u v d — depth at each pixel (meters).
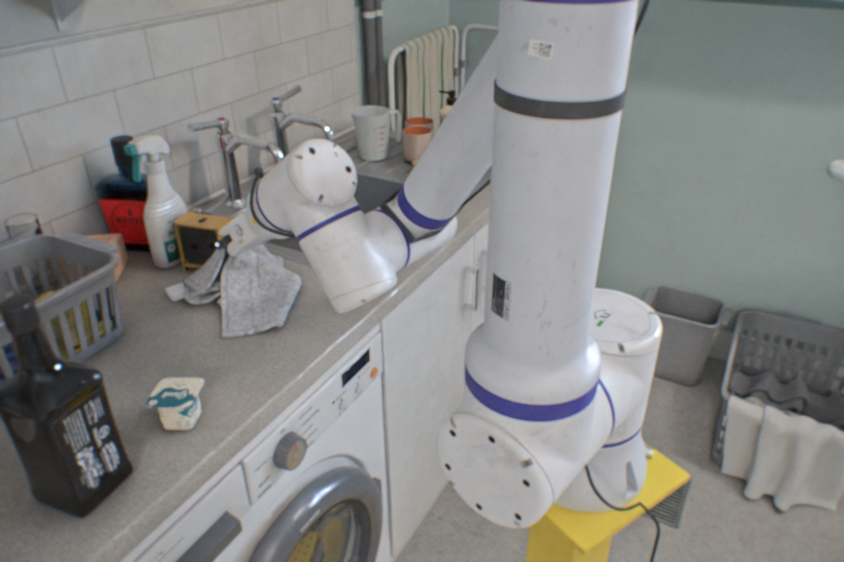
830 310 2.232
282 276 1.212
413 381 1.437
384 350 1.279
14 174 1.164
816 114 1.997
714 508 1.893
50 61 1.172
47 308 0.939
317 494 1.107
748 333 2.323
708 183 2.241
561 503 0.985
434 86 2.222
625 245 2.489
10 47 1.108
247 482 0.981
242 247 1.048
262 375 1.006
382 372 1.310
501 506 0.786
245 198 1.575
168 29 1.371
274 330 1.108
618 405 0.853
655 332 0.887
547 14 0.533
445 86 2.304
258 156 1.699
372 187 1.711
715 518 1.863
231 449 0.901
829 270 2.177
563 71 0.551
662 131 2.238
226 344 1.075
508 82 0.584
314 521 1.099
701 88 2.119
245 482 0.982
